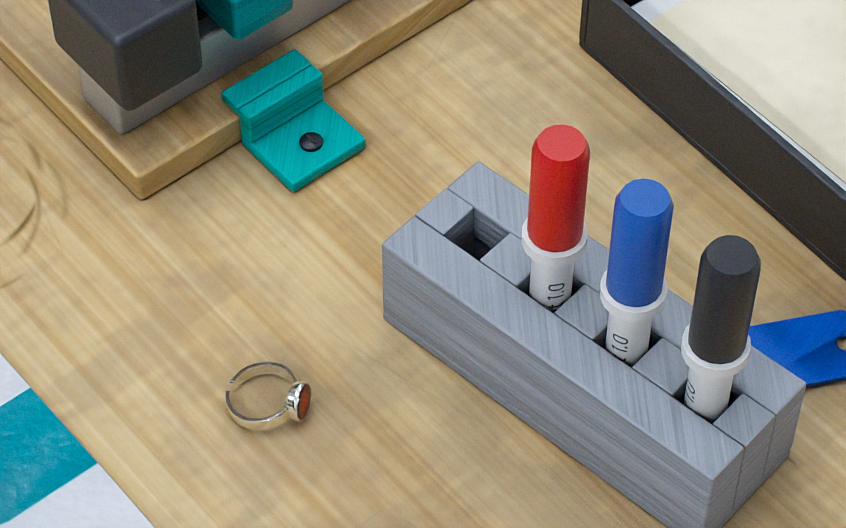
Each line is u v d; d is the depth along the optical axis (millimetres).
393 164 660
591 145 665
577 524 583
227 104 657
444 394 609
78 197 653
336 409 606
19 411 605
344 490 590
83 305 628
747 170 646
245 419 598
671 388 569
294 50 667
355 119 672
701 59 665
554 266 570
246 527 583
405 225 602
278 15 649
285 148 658
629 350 574
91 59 627
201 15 653
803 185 626
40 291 631
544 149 544
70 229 645
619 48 671
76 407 607
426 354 618
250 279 634
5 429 601
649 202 534
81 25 619
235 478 593
